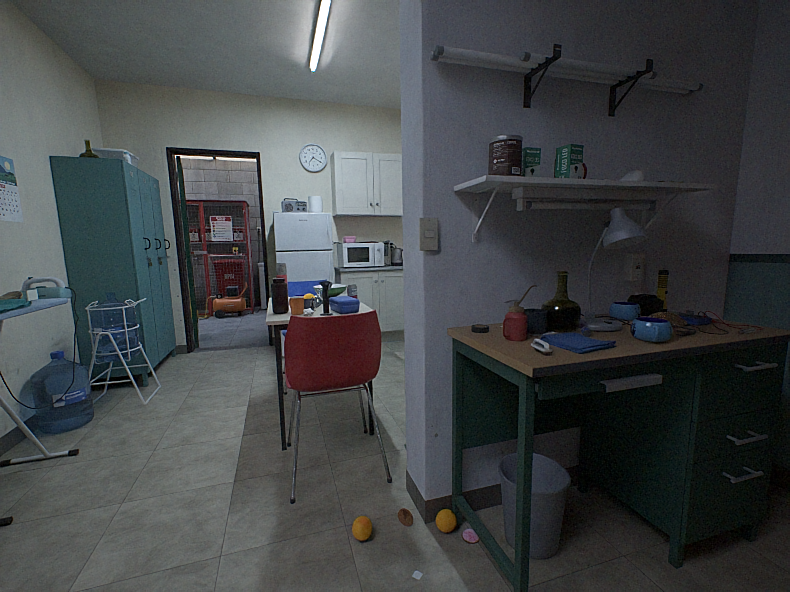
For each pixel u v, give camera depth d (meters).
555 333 1.293
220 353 4.026
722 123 1.697
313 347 1.629
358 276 4.068
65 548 1.426
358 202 4.089
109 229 2.872
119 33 2.779
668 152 1.628
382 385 3.007
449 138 1.323
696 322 1.367
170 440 2.208
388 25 2.729
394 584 1.242
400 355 3.820
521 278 1.491
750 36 1.676
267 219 4.110
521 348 1.116
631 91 1.527
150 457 2.033
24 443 2.215
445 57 1.246
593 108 1.483
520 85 1.378
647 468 1.360
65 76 3.009
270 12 2.556
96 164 2.795
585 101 1.468
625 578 1.251
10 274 2.241
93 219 2.834
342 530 1.480
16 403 2.225
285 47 3.001
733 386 1.218
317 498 1.672
